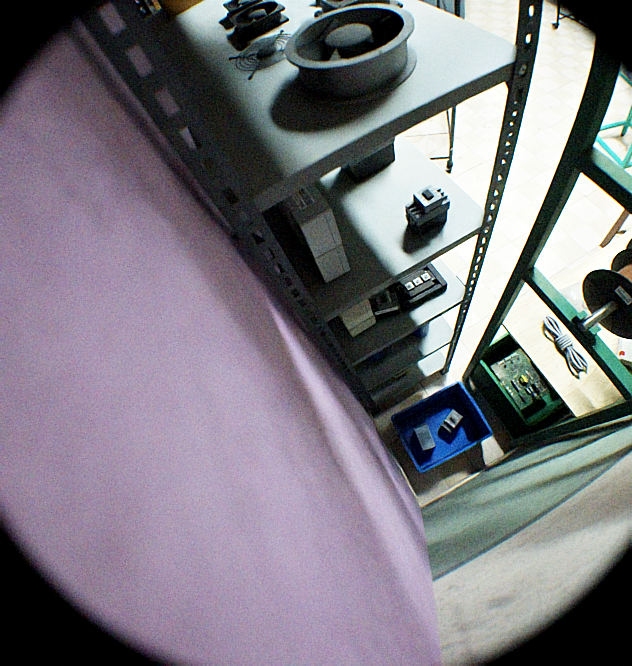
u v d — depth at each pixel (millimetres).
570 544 313
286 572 115
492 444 1522
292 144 404
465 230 681
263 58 524
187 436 108
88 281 100
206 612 70
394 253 700
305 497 180
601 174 429
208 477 106
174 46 662
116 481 70
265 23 559
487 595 318
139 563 63
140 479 78
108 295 107
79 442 66
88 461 66
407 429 1645
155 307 135
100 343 91
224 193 397
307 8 578
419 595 313
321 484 222
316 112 420
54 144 117
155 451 89
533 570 311
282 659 82
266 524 123
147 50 225
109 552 58
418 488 1525
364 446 611
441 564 514
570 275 1047
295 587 114
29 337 67
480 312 1800
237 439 142
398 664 151
